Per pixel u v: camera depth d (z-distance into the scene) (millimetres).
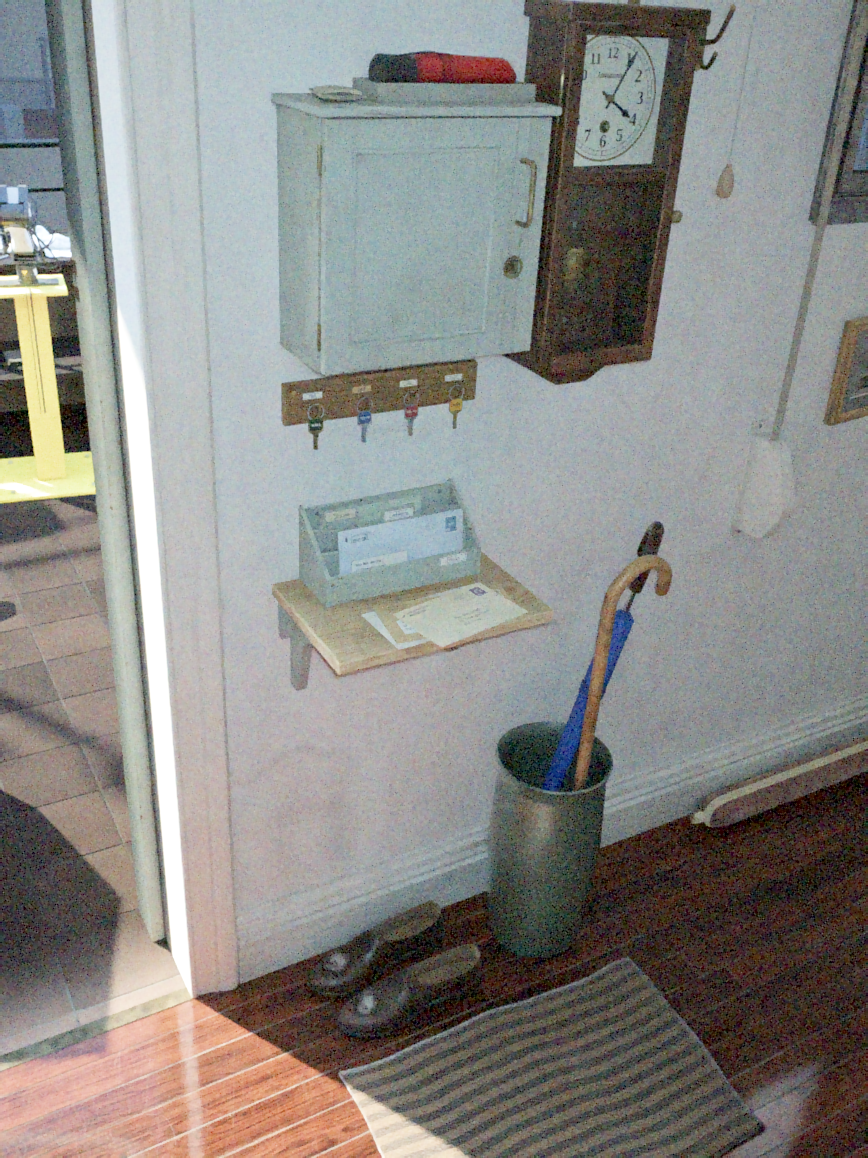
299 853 2040
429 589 1750
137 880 2180
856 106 1880
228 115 1394
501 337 1563
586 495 1993
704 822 2542
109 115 1381
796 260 1989
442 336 1508
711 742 2534
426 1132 1827
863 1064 1997
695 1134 1846
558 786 2127
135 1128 1816
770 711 2596
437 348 1518
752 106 1788
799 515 2321
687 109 1597
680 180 1784
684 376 1981
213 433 1556
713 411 2057
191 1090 1883
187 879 1912
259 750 1882
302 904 2078
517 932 2147
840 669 2664
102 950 2140
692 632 2319
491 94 1433
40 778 2579
